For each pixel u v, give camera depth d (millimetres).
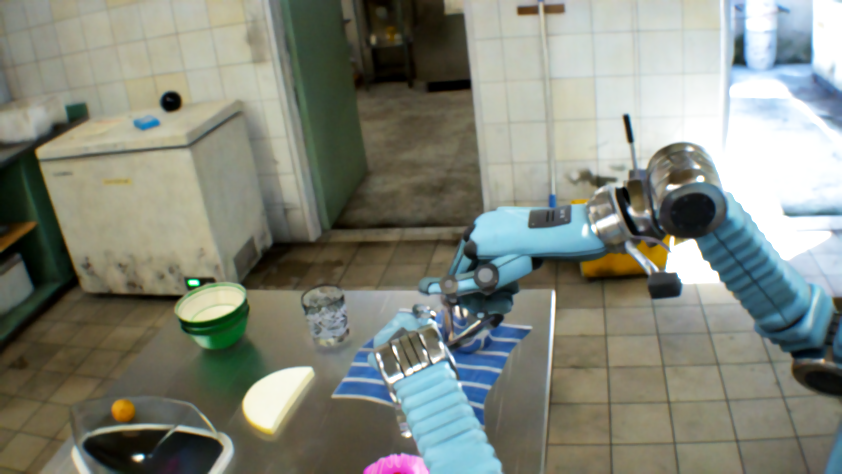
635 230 585
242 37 3168
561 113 3037
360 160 4349
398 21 6721
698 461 1855
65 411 2423
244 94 3300
